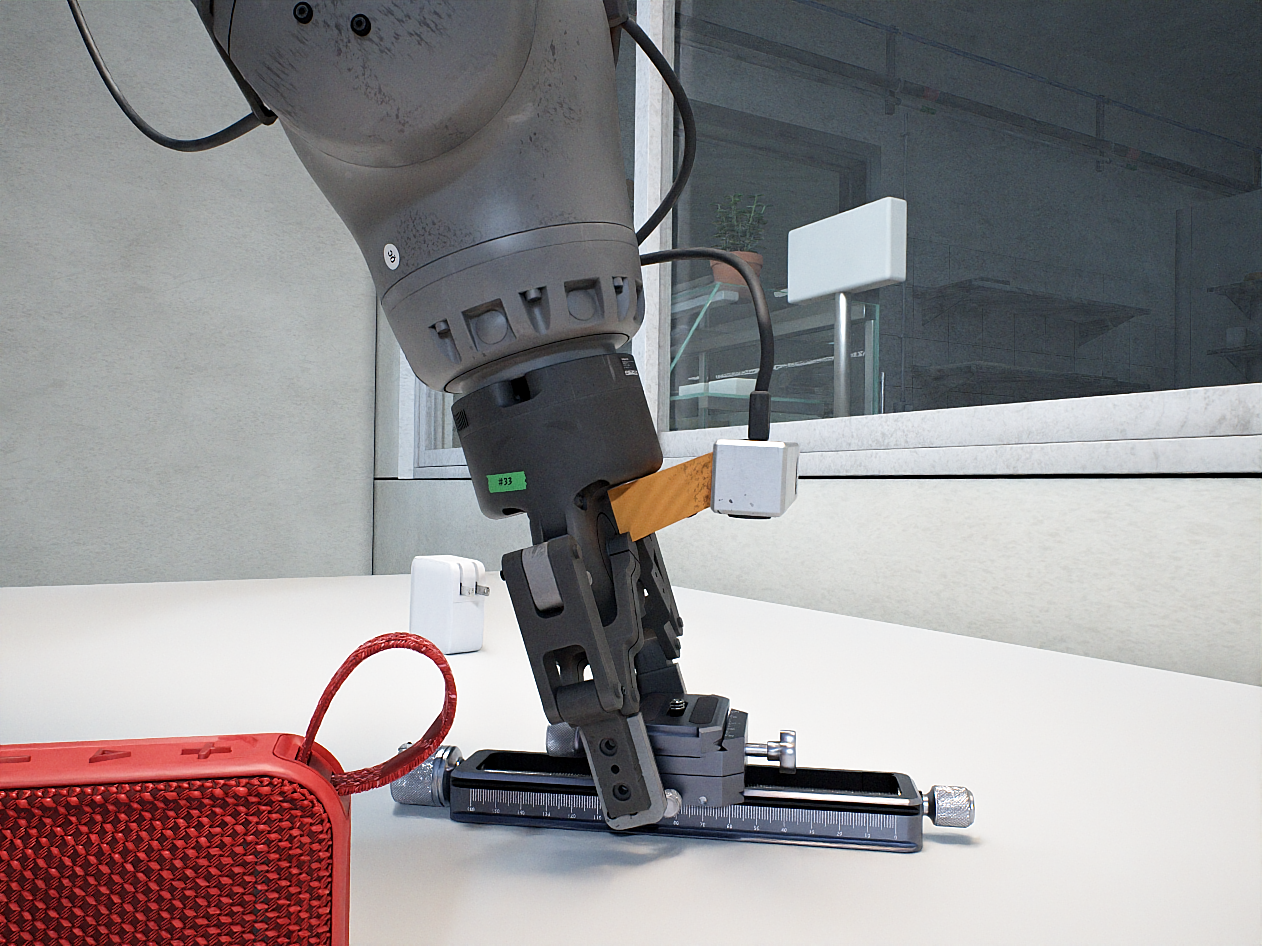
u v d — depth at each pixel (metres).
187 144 0.428
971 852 0.357
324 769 0.192
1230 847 0.366
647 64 1.602
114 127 2.530
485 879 0.327
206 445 2.638
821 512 1.148
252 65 0.314
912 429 1.125
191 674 0.668
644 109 1.608
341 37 0.301
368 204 0.351
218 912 0.168
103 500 2.517
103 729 0.517
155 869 0.166
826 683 0.667
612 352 0.379
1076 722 0.563
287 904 0.172
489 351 0.348
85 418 2.497
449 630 0.754
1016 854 0.356
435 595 0.771
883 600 1.058
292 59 0.307
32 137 2.440
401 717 0.553
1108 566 0.829
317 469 2.781
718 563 1.330
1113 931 0.294
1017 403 1.001
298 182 2.756
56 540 2.466
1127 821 0.393
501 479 0.358
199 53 2.629
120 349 2.536
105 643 0.791
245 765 0.177
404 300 0.356
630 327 0.376
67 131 2.478
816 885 0.325
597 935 0.287
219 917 0.168
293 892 0.173
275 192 2.725
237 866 0.169
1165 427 0.864
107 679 0.648
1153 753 0.498
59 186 2.469
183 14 2.610
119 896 0.165
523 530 1.908
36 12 2.445
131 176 2.549
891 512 1.050
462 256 0.340
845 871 0.338
